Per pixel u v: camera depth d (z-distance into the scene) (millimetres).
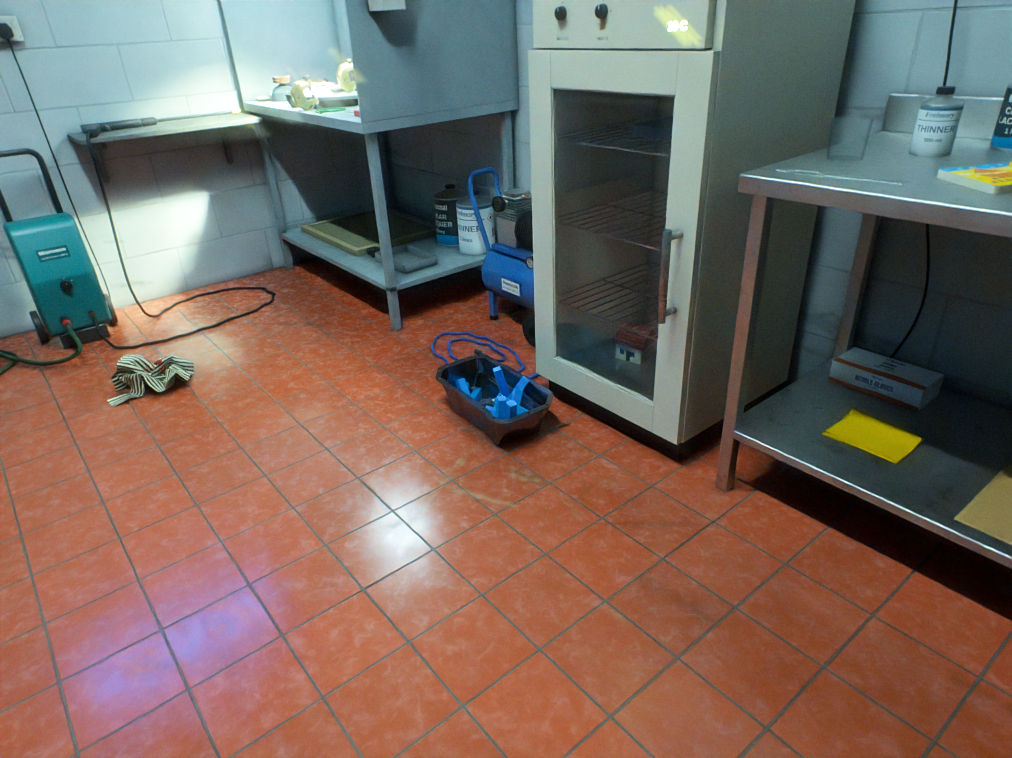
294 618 1534
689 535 1705
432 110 2626
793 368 2264
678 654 1399
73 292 2838
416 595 1575
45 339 2945
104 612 1581
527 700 1323
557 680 1359
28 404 2486
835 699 1296
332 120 2639
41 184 2940
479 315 3003
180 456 2135
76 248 2819
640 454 2020
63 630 1541
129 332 3028
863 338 2044
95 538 1812
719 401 1970
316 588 1610
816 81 1709
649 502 1824
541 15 1769
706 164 1549
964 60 1631
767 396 2201
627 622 1476
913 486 1524
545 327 2197
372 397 2403
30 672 1446
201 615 1557
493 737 1260
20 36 2707
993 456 1606
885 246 1907
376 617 1524
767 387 2133
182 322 3101
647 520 1762
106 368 2718
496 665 1397
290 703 1345
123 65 2977
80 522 1875
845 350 2032
